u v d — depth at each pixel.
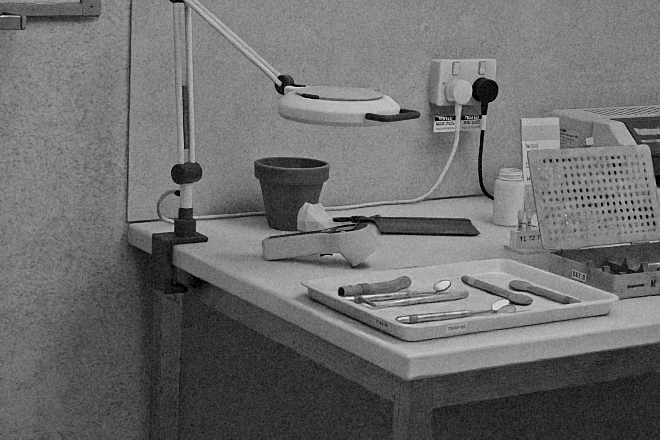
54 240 2.364
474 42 2.690
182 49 2.406
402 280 2.067
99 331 2.433
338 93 2.064
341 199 2.611
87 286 2.408
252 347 2.584
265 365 2.604
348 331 1.901
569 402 2.976
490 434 2.889
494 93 2.662
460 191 2.737
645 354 2.041
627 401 3.055
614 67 2.864
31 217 2.338
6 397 2.374
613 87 2.872
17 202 2.322
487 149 2.749
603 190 2.262
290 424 2.654
